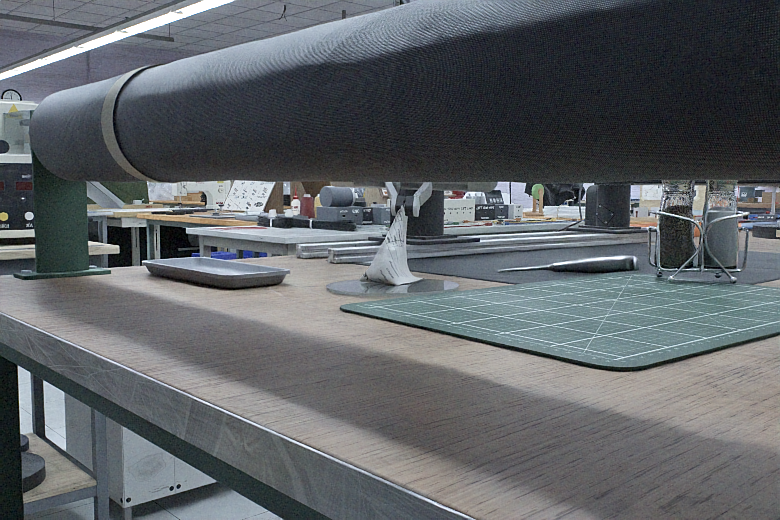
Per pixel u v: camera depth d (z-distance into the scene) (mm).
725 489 277
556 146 332
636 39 286
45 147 788
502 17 338
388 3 10122
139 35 10802
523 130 338
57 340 544
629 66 289
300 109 448
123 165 671
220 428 374
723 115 272
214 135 532
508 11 336
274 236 2357
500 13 340
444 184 890
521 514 255
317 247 1140
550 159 342
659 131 293
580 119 314
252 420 357
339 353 497
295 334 559
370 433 337
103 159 698
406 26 387
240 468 362
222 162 551
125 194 7426
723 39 262
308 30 475
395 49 387
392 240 831
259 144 496
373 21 419
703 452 315
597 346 510
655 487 278
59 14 10883
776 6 249
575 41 305
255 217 3287
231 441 367
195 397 395
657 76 282
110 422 2160
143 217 4031
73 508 2269
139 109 610
